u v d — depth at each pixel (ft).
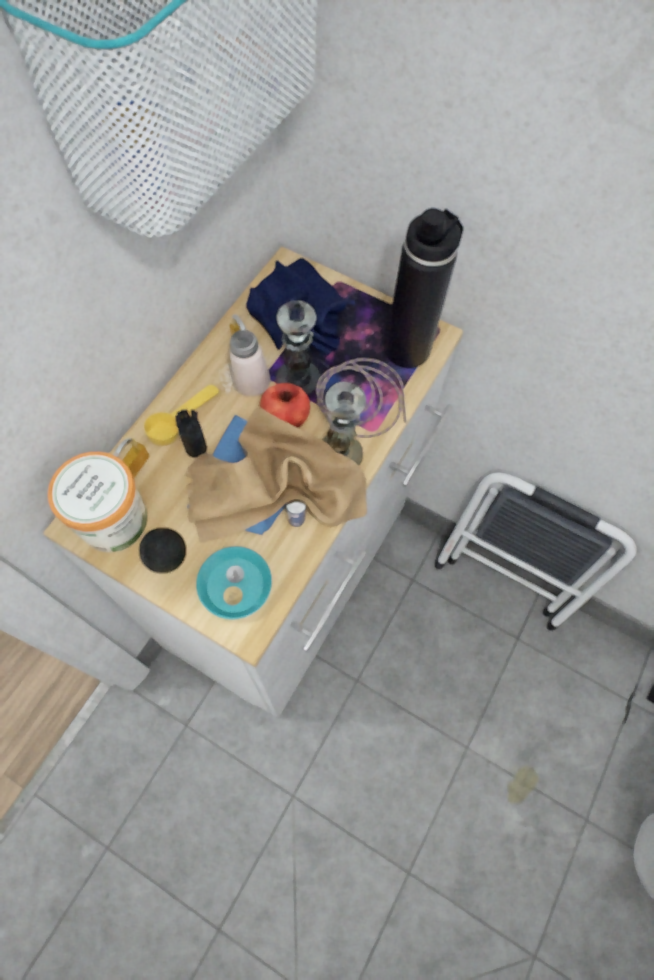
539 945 4.495
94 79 1.617
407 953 4.467
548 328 3.197
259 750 4.996
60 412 2.680
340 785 4.901
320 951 4.466
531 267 2.957
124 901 4.574
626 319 2.912
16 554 2.894
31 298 2.232
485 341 3.507
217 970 4.414
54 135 1.991
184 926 4.516
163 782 4.895
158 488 3.024
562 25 2.121
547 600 5.517
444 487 5.069
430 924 4.538
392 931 4.519
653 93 2.140
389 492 4.120
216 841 4.736
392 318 3.081
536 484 4.357
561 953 4.477
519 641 5.369
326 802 4.851
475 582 5.576
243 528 2.893
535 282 3.013
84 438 2.925
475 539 5.040
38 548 3.028
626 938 4.518
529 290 3.070
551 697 5.186
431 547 5.704
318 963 4.437
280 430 3.000
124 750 4.985
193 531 2.937
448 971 4.427
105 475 2.644
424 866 4.685
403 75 2.544
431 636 5.378
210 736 5.034
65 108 1.787
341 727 5.073
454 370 3.845
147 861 4.678
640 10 1.980
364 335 3.400
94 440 3.005
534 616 5.458
